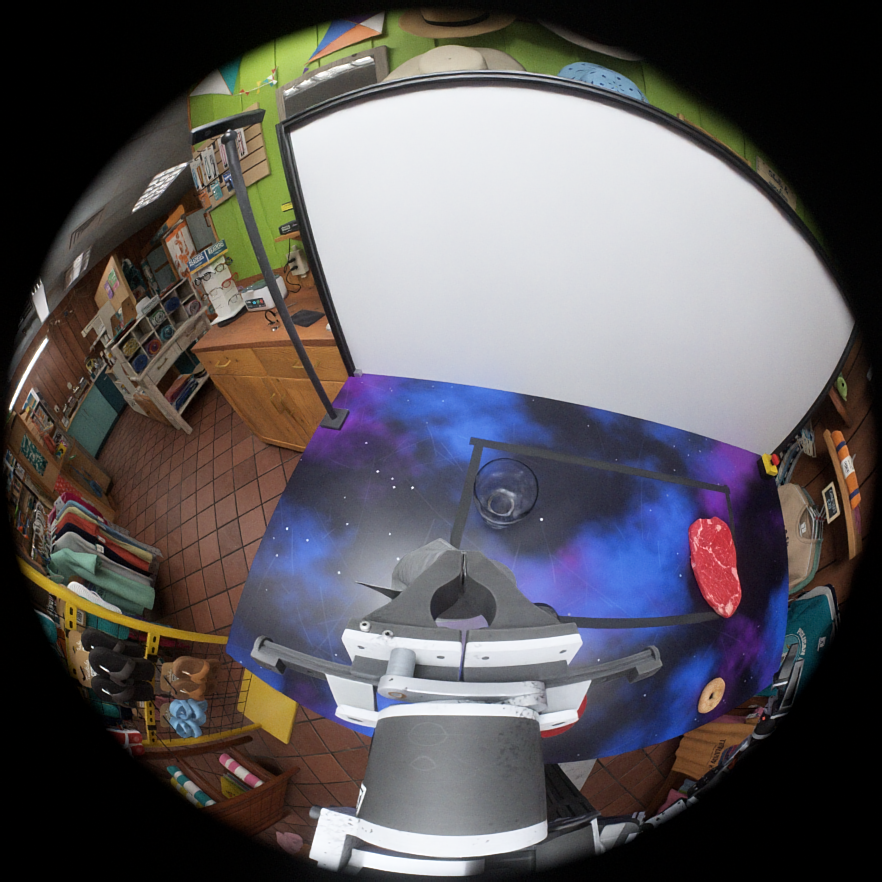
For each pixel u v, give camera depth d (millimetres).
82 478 939
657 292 346
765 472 422
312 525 511
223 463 1572
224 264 775
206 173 400
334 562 467
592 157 198
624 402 586
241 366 940
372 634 81
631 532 450
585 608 385
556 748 228
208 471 1542
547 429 606
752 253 152
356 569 459
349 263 477
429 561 254
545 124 174
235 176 171
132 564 717
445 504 524
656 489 493
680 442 554
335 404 697
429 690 60
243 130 298
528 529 482
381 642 78
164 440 1796
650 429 585
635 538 442
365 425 647
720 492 455
